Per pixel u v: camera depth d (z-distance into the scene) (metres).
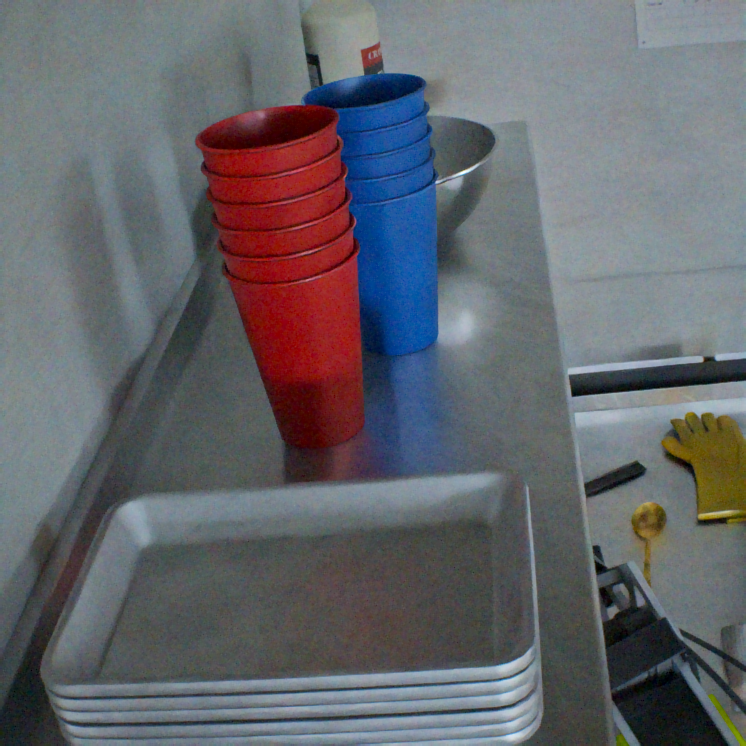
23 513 0.672
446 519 0.664
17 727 0.598
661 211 1.901
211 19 1.223
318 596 0.622
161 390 0.910
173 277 1.017
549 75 1.808
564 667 0.613
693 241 1.921
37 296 0.721
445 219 1.085
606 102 1.821
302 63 1.770
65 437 0.747
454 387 0.892
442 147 1.226
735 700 0.707
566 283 1.974
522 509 0.624
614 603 0.863
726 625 1.506
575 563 0.688
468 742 0.546
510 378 0.892
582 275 1.965
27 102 0.725
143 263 0.938
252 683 0.537
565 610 0.653
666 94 1.807
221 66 1.253
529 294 1.015
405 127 0.858
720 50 1.766
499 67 1.808
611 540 1.704
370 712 0.541
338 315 0.794
